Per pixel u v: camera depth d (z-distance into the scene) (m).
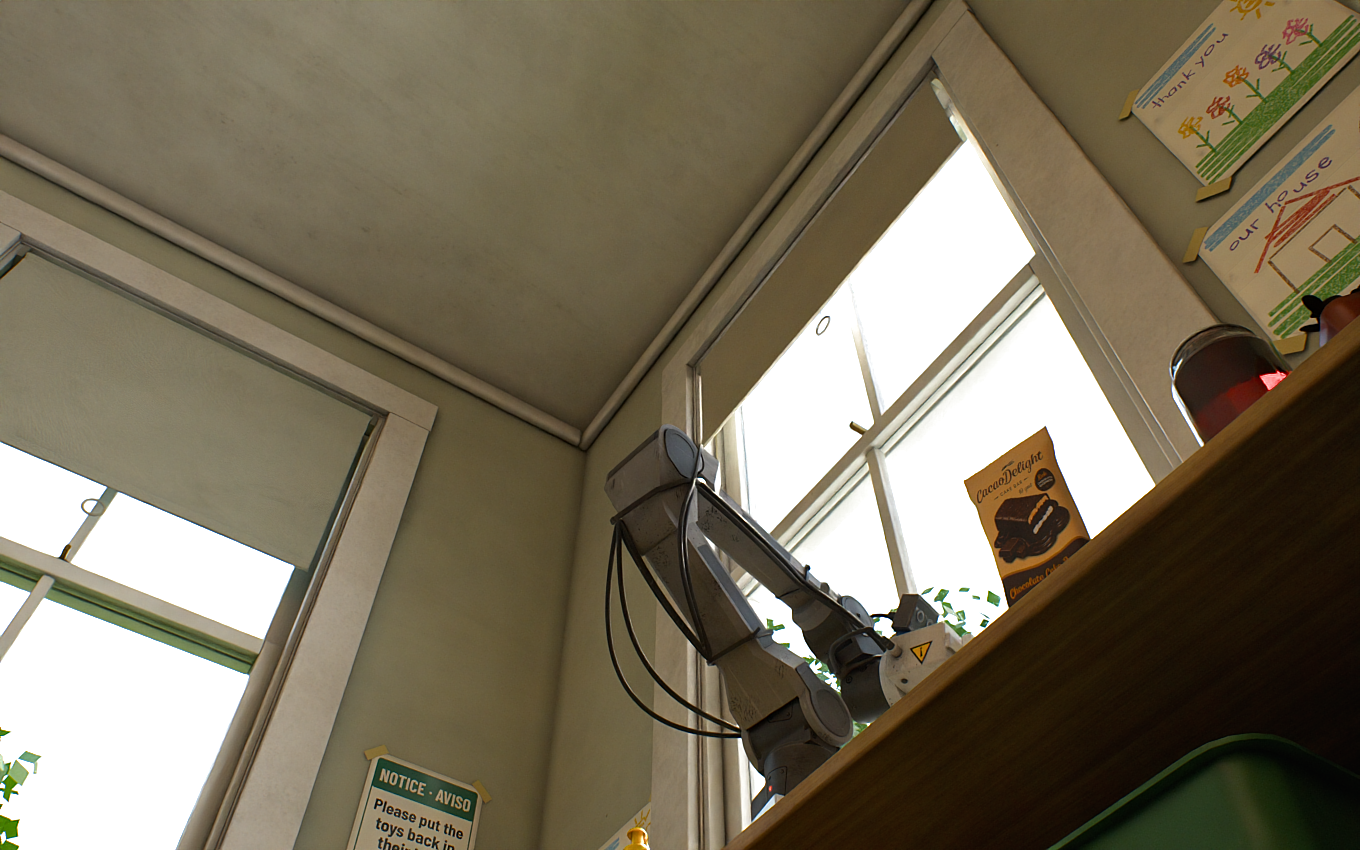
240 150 2.503
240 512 2.132
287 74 2.398
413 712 2.039
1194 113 1.300
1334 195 1.047
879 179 2.058
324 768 1.852
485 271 2.692
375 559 2.226
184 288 2.472
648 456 1.020
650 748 1.779
